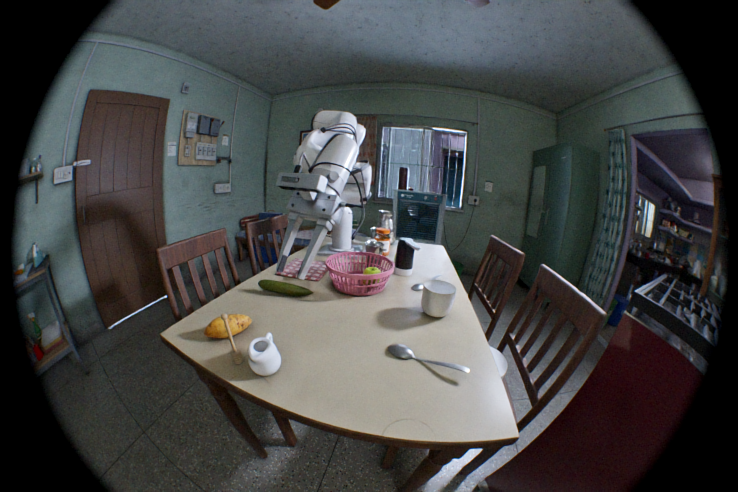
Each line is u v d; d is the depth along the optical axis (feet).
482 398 0.919
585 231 5.161
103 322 2.506
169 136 4.405
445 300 1.664
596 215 4.841
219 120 6.131
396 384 1.066
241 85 6.734
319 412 0.844
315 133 1.563
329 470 1.857
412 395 0.987
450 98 7.633
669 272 3.036
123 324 3.111
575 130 5.426
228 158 7.487
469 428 0.743
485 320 5.803
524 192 8.011
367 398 0.962
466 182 8.513
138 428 1.131
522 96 6.416
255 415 2.519
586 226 5.110
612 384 0.595
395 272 2.713
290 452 2.034
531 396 1.368
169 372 2.630
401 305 1.956
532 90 5.614
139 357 2.528
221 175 7.341
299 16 3.434
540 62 3.715
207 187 6.729
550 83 4.561
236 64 5.328
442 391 1.004
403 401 0.948
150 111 3.247
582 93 3.984
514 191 8.118
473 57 4.901
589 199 4.853
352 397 0.962
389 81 7.882
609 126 3.380
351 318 1.702
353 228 9.450
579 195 4.945
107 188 2.585
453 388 1.019
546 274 1.884
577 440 0.642
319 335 1.452
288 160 9.810
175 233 5.539
